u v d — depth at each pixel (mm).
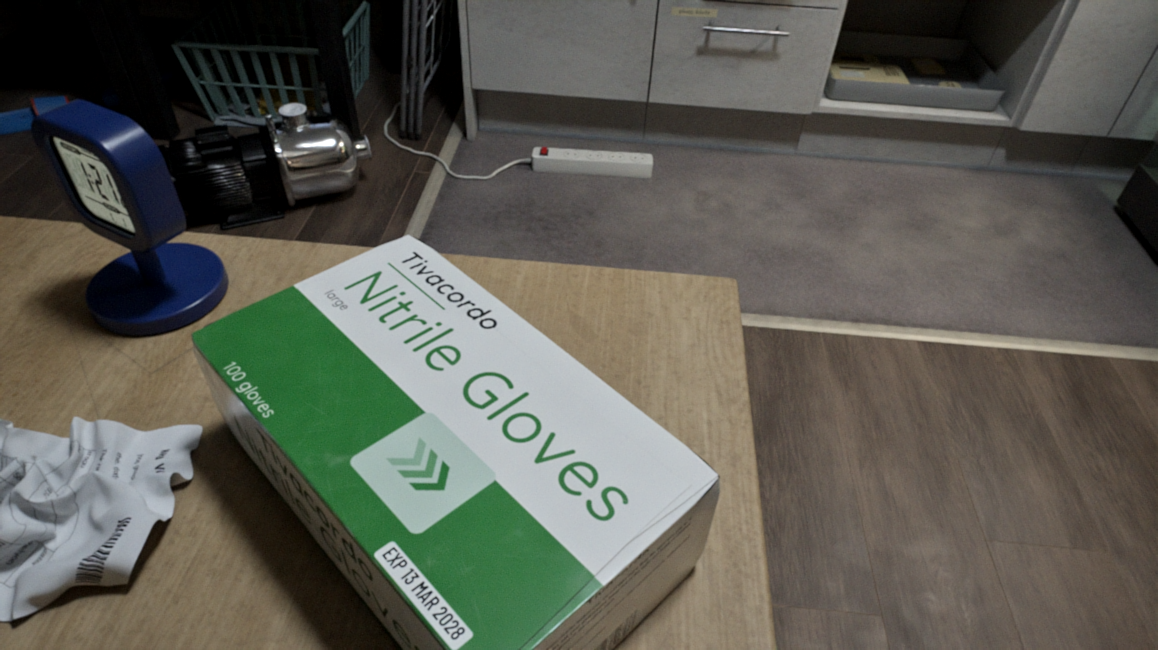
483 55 1914
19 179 1857
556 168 1967
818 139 2058
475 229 1777
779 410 1396
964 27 2248
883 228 1845
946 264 1747
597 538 271
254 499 354
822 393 1431
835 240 1800
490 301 364
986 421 1395
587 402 318
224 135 1650
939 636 1088
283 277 473
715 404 409
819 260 1739
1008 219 1895
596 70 1915
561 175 1967
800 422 1376
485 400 317
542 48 1889
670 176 1984
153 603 315
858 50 2197
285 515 348
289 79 2248
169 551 332
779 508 1238
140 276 451
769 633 316
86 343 424
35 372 407
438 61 2135
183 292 441
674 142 2099
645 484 289
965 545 1200
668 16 1810
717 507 360
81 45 2424
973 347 1542
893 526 1221
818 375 1466
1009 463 1325
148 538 337
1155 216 1775
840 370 1479
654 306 466
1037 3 1850
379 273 376
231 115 2095
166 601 316
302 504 311
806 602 1119
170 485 355
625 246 1750
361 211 1813
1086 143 2000
